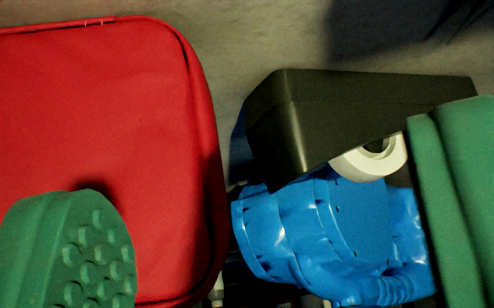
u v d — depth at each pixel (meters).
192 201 0.259
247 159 0.557
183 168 0.262
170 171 0.261
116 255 0.088
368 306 0.592
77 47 0.277
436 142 0.066
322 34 0.336
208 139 0.271
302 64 0.371
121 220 0.091
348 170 0.397
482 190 0.060
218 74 0.368
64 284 0.074
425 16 0.333
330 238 0.503
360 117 0.379
